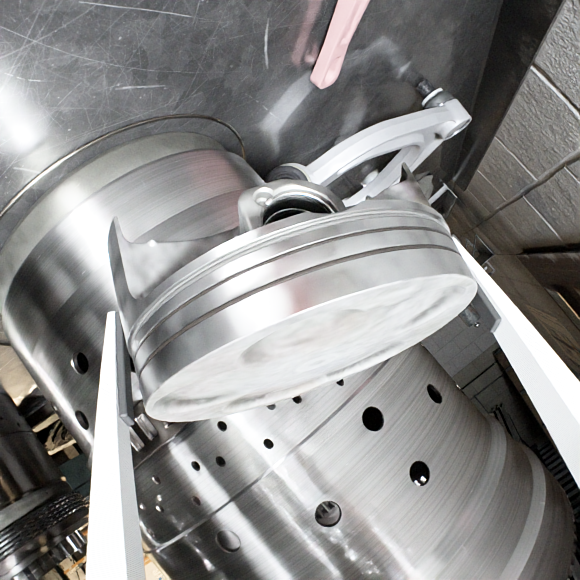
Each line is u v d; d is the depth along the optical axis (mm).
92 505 84
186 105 285
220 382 110
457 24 473
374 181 691
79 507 410
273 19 269
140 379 101
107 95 229
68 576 8629
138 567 83
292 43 305
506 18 517
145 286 103
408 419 233
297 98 381
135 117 260
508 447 261
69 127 228
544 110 658
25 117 201
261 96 339
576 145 653
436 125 542
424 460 224
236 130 357
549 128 693
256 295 81
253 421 215
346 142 450
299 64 336
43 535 351
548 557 211
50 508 376
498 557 206
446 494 220
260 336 83
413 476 432
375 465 216
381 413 229
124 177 251
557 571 209
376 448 219
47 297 242
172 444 218
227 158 301
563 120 627
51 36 175
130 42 209
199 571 220
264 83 326
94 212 242
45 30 171
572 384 97
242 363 97
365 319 103
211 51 257
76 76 203
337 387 228
